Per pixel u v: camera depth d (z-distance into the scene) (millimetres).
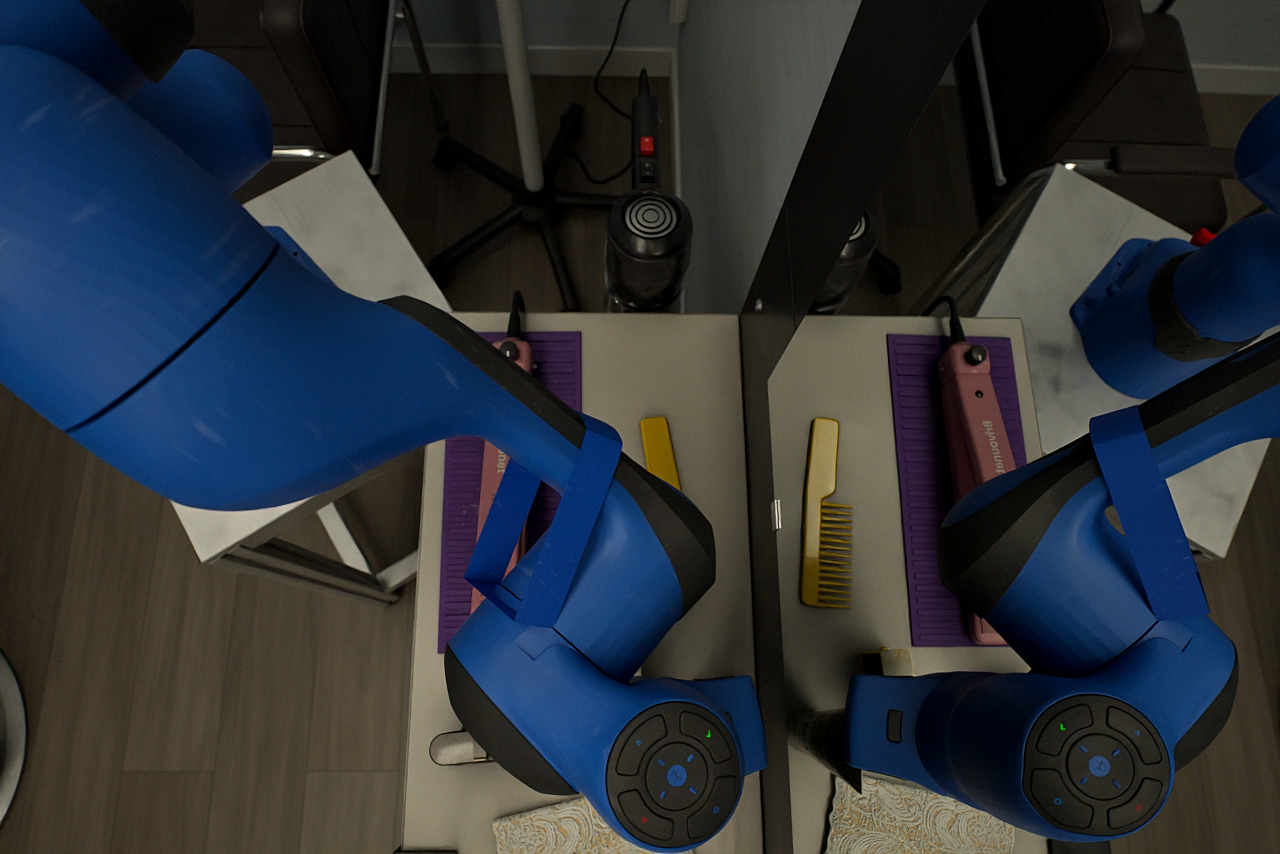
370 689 1531
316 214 967
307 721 1510
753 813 703
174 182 266
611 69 1925
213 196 280
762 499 716
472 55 1874
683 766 370
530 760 403
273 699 1518
